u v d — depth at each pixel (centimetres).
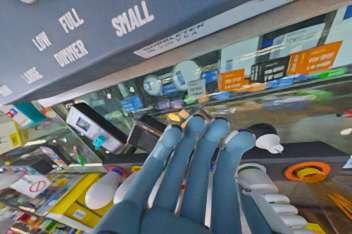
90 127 20.3
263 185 13.5
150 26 6.5
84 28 7.2
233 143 5.9
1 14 7.7
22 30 8.1
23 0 6.8
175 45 9.9
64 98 18.2
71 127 25.7
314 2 8.0
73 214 166.0
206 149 7.6
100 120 20.1
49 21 7.4
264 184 13.5
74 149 29.1
